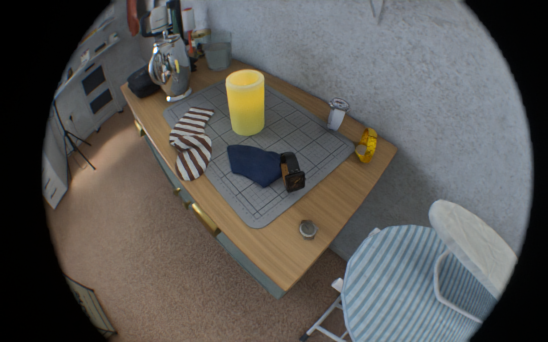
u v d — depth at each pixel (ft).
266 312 3.035
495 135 0.883
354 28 1.256
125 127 5.367
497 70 0.607
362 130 1.691
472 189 1.254
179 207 4.036
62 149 4.059
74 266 2.562
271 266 1.044
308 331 2.803
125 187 4.154
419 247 0.930
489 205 1.147
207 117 1.618
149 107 1.755
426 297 0.763
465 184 1.296
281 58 1.943
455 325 0.615
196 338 2.568
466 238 0.593
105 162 4.525
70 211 3.415
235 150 1.425
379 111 1.590
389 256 0.906
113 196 3.966
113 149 4.818
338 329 2.877
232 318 2.910
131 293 2.789
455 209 0.671
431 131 1.333
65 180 3.716
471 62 0.771
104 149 4.800
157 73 1.495
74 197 3.699
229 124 1.617
